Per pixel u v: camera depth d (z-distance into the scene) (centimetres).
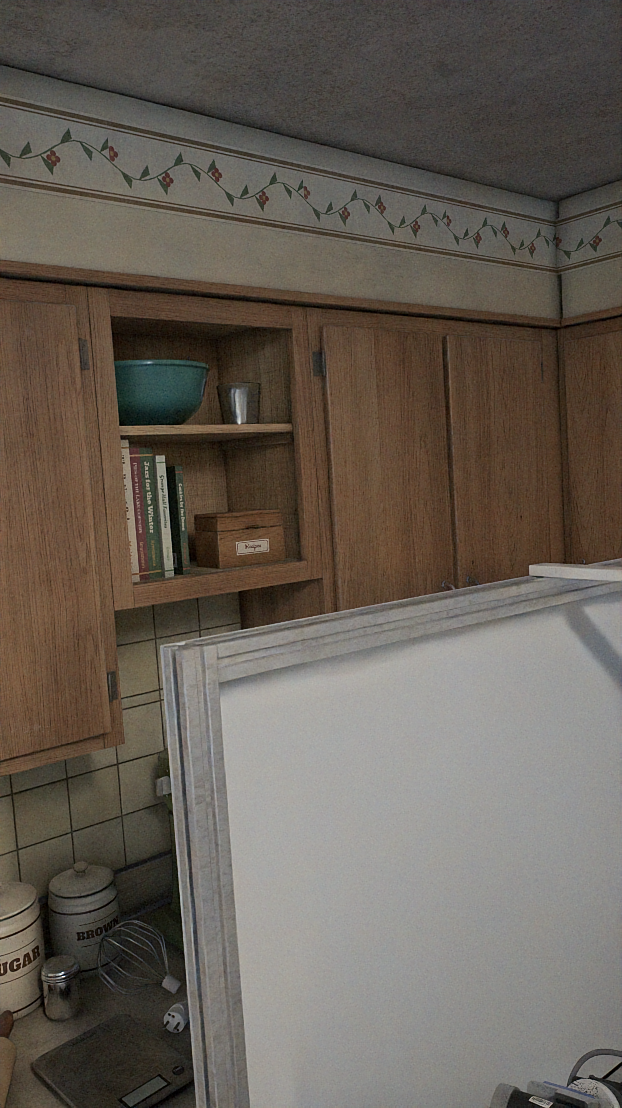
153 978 158.3
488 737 119.5
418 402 188.0
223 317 157.7
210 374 191.4
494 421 204.3
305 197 165.5
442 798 114.3
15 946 147.4
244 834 95.2
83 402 139.6
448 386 194.5
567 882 131.7
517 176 194.6
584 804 133.7
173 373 155.6
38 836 169.5
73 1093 126.2
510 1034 124.5
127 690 180.6
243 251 157.0
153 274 145.7
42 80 132.8
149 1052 134.1
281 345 174.2
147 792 184.4
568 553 225.3
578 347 214.9
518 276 206.8
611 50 137.2
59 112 134.6
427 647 111.6
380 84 143.9
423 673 111.3
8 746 133.5
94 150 138.4
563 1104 76.1
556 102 155.7
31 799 168.3
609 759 137.4
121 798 180.6
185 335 184.9
